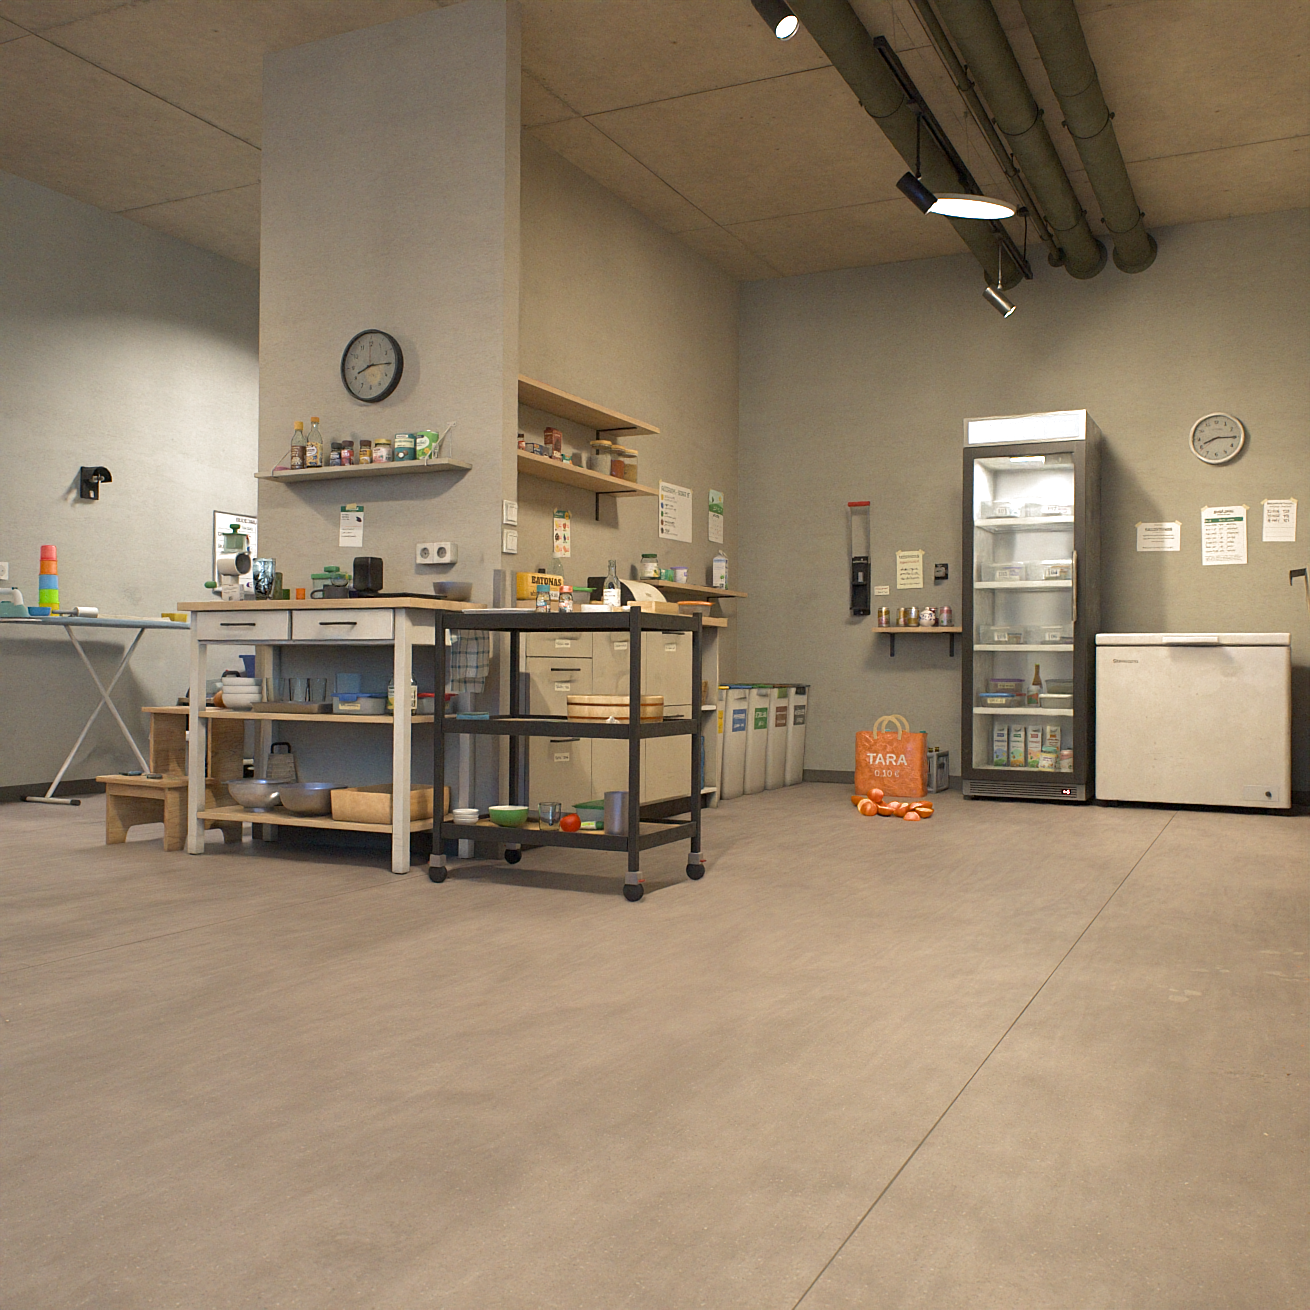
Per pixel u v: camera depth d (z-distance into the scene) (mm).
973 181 5412
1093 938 3225
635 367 6617
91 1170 1698
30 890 3783
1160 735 6215
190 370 7225
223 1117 1900
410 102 4667
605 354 6324
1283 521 6551
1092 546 6589
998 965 2921
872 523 7493
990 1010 2534
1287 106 5362
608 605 3813
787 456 7728
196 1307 1338
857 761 6873
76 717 6547
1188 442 6756
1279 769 5987
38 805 6041
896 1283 1403
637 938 3181
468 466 4504
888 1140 1829
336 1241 1494
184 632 7189
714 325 7532
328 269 4821
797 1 4157
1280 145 5759
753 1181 1679
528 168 5677
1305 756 6497
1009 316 7168
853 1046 2284
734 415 7809
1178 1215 1585
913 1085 2072
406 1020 2428
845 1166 1732
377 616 4162
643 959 2952
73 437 6528
